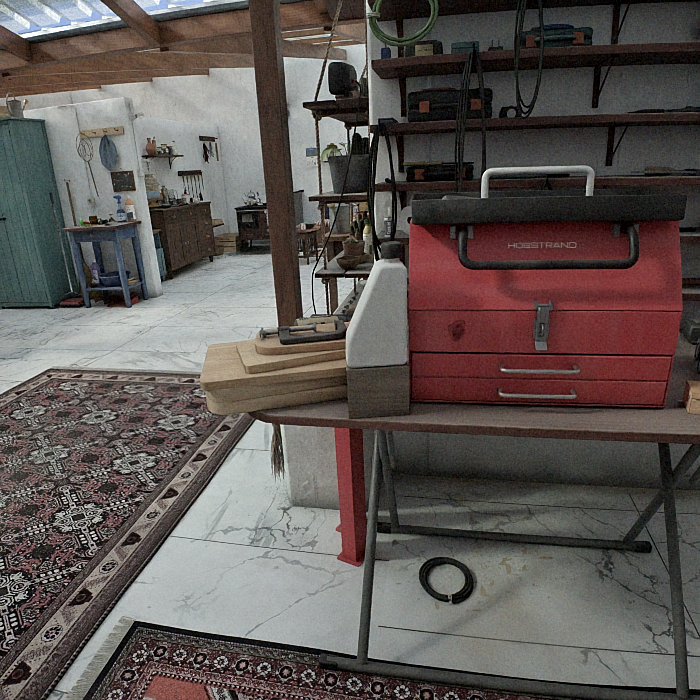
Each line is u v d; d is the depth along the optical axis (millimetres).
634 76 1416
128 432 2472
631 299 902
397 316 924
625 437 895
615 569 1498
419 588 1482
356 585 1506
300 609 1430
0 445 2393
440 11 1411
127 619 1412
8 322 4640
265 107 1475
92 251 5211
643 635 1273
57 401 2860
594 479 1892
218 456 2227
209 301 4974
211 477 2074
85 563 1621
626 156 1495
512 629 1326
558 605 1389
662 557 1527
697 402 925
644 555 1542
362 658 1213
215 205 8146
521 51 1283
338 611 1417
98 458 2249
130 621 1405
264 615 1414
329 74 1709
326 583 1519
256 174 8273
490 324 955
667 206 849
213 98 7970
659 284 895
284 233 1600
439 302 962
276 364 1043
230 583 1534
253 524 1795
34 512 1886
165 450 2294
